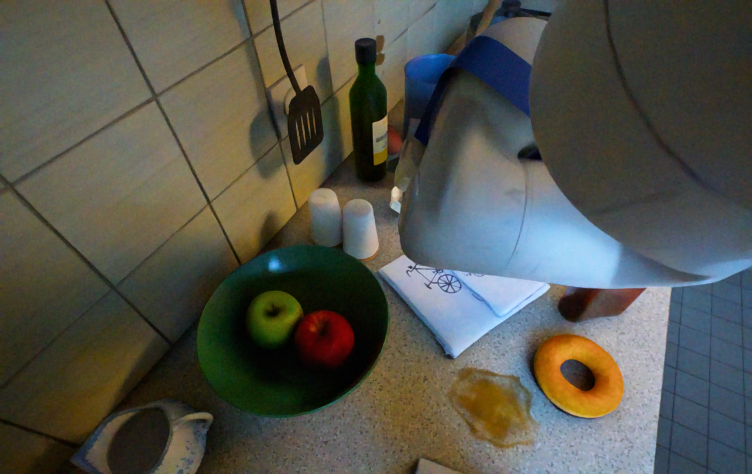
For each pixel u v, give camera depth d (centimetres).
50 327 38.3
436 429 46.7
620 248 20.7
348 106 72.7
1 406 36.9
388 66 80.9
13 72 28.7
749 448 123.2
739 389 134.6
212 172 49.3
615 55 6.8
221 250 56.3
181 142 43.6
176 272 50.2
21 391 38.1
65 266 37.3
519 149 22.1
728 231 7.2
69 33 30.8
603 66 7.0
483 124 21.1
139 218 42.5
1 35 27.4
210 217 51.9
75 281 38.8
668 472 120.1
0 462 38.9
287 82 54.0
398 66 85.1
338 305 55.5
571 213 20.5
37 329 37.2
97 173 36.8
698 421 128.7
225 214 54.2
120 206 40.0
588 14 7.3
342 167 78.2
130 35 34.8
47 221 34.7
